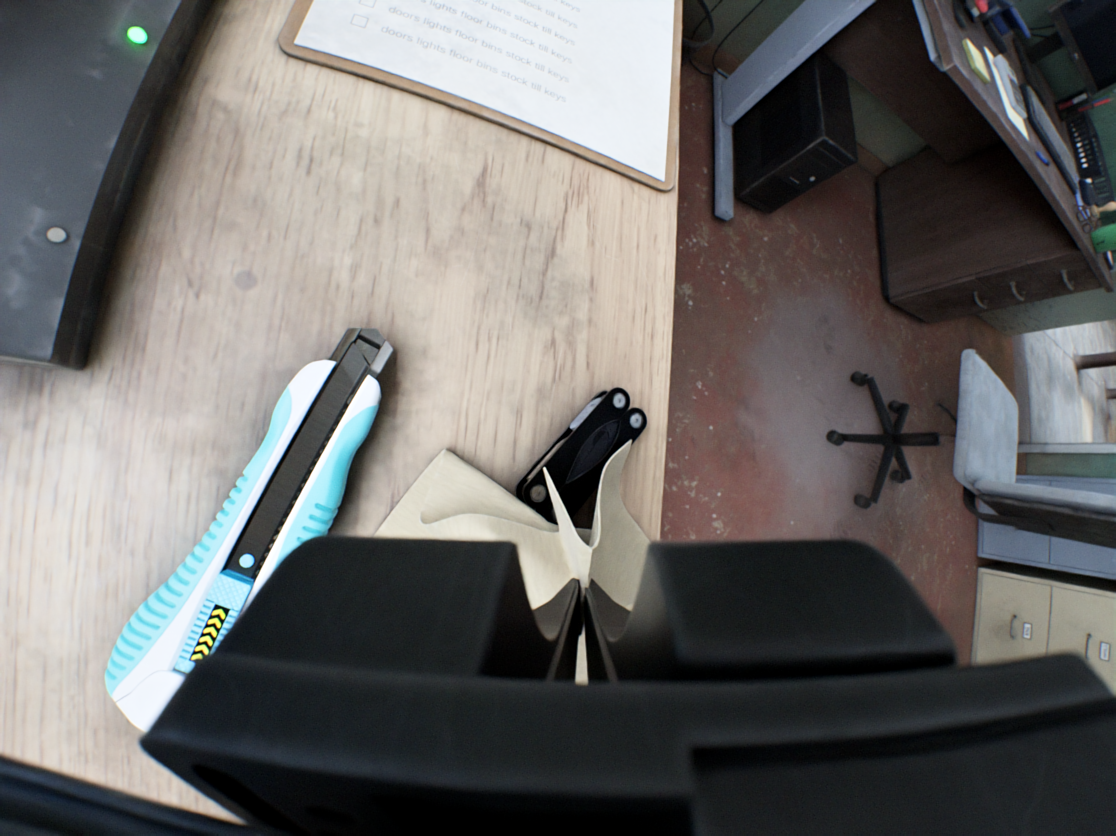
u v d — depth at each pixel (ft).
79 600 0.415
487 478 0.590
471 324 0.629
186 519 0.471
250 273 0.513
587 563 0.376
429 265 0.608
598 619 0.268
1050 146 2.753
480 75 0.641
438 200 0.618
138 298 0.458
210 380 0.490
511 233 0.663
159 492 0.460
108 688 0.378
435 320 0.608
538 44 0.688
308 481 0.479
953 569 6.058
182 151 0.480
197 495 0.477
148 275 0.464
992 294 4.679
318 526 0.479
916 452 5.676
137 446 0.453
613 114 0.742
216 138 0.498
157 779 0.429
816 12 3.074
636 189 0.768
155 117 0.451
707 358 4.111
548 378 0.674
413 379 0.591
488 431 0.630
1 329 0.329
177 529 0.466
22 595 0.388
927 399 5.912
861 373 4.937
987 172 4.220
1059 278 3.943
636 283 0.753
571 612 0.289
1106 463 5.909
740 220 4.447
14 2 0.304
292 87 0.538
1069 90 3.495
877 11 3.023
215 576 0.433
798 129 3.626
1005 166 4.018
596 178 0.734
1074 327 10.975
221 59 0.498
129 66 0.389
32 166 0.333
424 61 0.604
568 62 0.711
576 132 0.707
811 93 3.490
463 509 0.581
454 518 0.514
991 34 2.477
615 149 0.738
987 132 3.977
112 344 0.445
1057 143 2.827
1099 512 2.455
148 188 0.463
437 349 0.607
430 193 0.614
